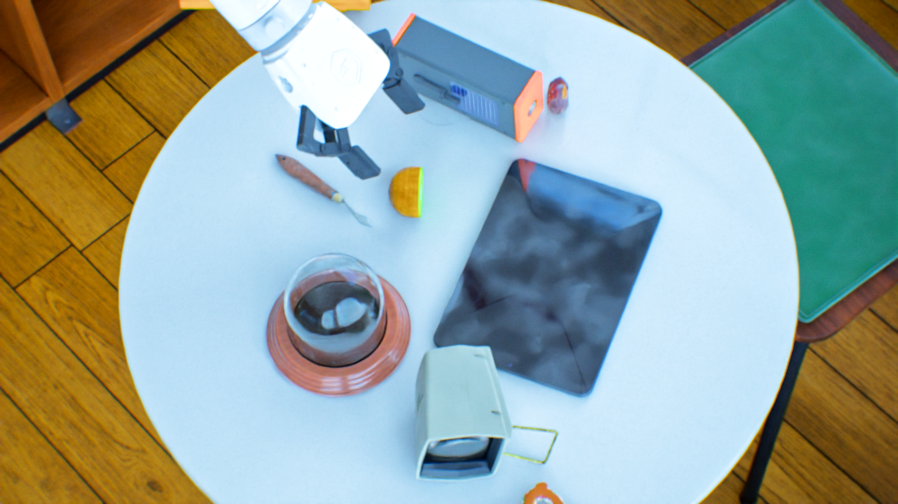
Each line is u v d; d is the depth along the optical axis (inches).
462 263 76.97
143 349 75.42
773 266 76.45
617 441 72.74
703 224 77.55
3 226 112.62
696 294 75.90
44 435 105.71
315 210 78.48
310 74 70.84
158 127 115.90
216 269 77.19
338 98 71.46
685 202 78.11
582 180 78.45
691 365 74.30
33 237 112.16
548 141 79.86
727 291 75.93
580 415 73.35
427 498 71.79
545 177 78.58
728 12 119.01
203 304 76.38
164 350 75.37
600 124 80.22
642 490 71.68
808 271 88.45
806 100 93.31
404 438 73.09
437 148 79.85
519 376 74.10
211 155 80.03
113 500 103.44
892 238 89.22
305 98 71.18
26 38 108.29
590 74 81.55
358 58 72.31
